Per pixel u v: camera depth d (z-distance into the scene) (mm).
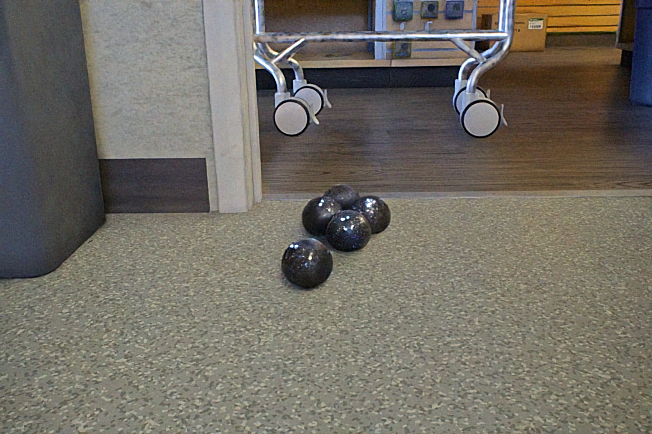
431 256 906
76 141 944
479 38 1694
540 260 886
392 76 2684
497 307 752
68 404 583
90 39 1030
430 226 1027
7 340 698
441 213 1089
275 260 902
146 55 1037
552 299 770
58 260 886
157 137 1084
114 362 651
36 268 852
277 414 563
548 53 4275
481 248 932
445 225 1031
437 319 726
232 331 708
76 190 946
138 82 1053
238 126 1064
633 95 2181
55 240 876
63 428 550
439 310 748
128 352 669
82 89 965
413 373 622
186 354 663
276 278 843
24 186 812
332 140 1686
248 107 1108
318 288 811
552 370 623
